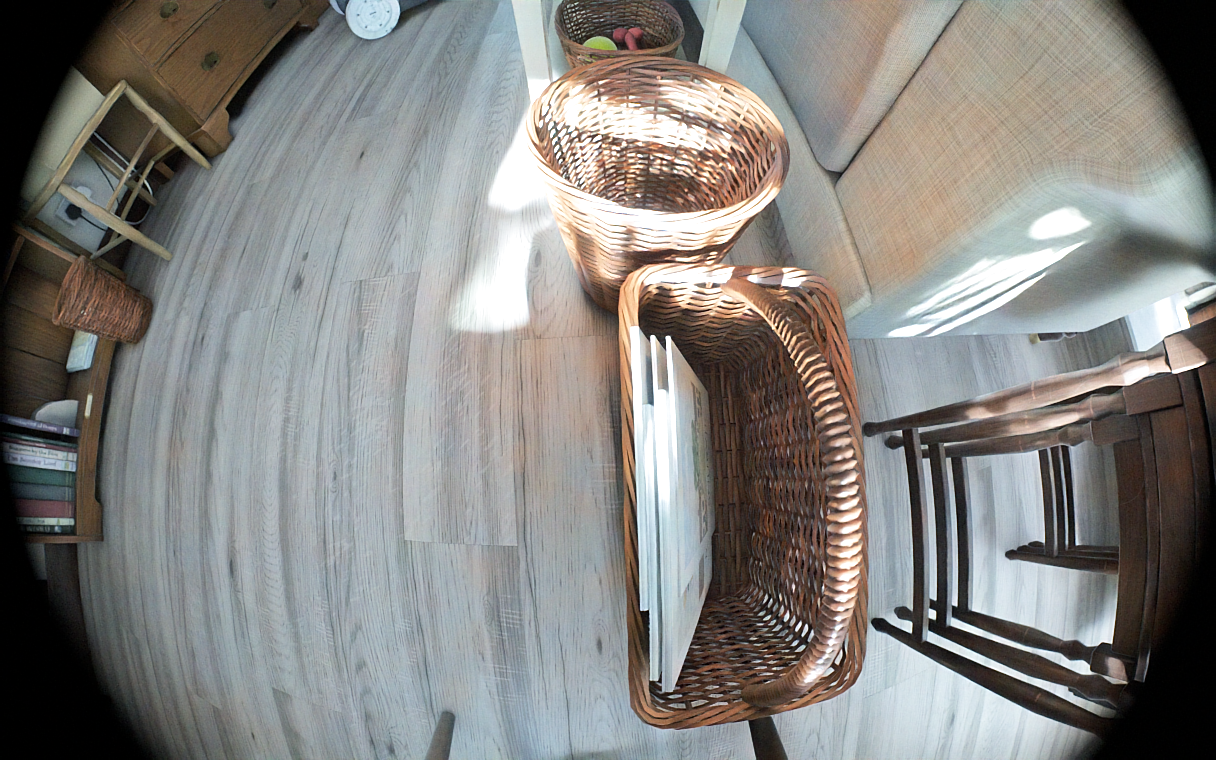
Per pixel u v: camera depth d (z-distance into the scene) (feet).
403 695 1.321
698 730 1.327
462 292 1.964
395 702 1.301
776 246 2.099
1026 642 0.729
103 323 1.366
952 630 1.060
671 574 0.749
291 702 1.199
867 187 1.004
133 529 1.353
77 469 1.147
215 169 2.395
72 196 0.866
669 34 1.671
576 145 1.454
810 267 1.400
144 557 1.306
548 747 1.282
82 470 1.194
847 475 0.522
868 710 1.308
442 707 1.320
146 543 1.345
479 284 1.979
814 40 0.997
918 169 0.764
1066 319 1.254
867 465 1.737
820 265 1.323
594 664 1.443
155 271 2.033
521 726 1.316
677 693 0.842
